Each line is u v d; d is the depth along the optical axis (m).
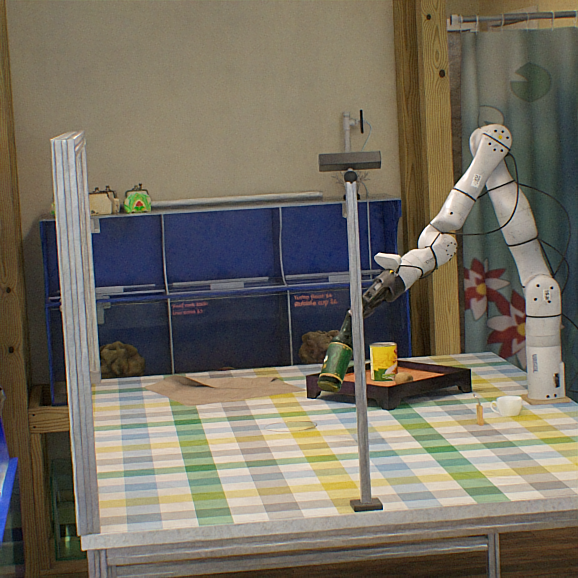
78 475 3.170
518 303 5.805
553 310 4.258
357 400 3.251
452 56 8.666
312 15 6.175
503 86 5.744
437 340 5.803
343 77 6.215
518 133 5.728
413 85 6.129
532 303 4.258
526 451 3.724
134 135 6.136
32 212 6.117
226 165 6.192
